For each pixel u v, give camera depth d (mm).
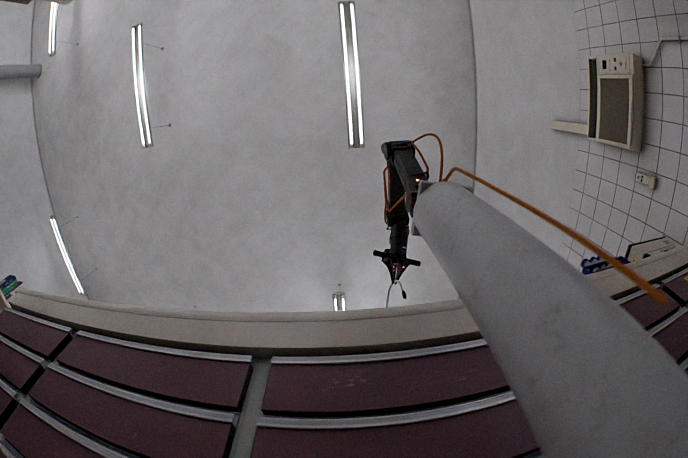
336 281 3958
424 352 456
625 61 786
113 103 2974
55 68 2638
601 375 94
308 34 2759
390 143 780
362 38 2772
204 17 2625
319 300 4090
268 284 3998
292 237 3707
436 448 283
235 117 3125
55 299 575
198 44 2759
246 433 343
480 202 347
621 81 862
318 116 3128
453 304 541
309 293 4044
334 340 497
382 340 488
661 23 475
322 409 369
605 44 956
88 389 345
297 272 3910
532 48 1727
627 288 458
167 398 380
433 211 397
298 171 3377
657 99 703
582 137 1414
